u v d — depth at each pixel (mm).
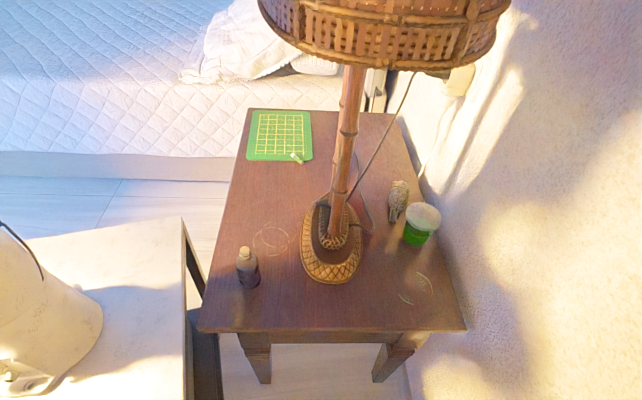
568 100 412
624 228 338
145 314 568
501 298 539
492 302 564
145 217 1425
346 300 597
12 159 1378
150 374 505
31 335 440
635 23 331
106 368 507
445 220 753
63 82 1126
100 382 493
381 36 197
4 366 442
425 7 186
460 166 688
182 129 1276
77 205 1447
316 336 715
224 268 627
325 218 638
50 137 1278
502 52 551
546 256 443
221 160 1411
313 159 866
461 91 639
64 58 1236
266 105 1203
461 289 672
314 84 1201
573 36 407
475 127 632
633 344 326
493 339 559
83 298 539
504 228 536
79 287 594
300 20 207
